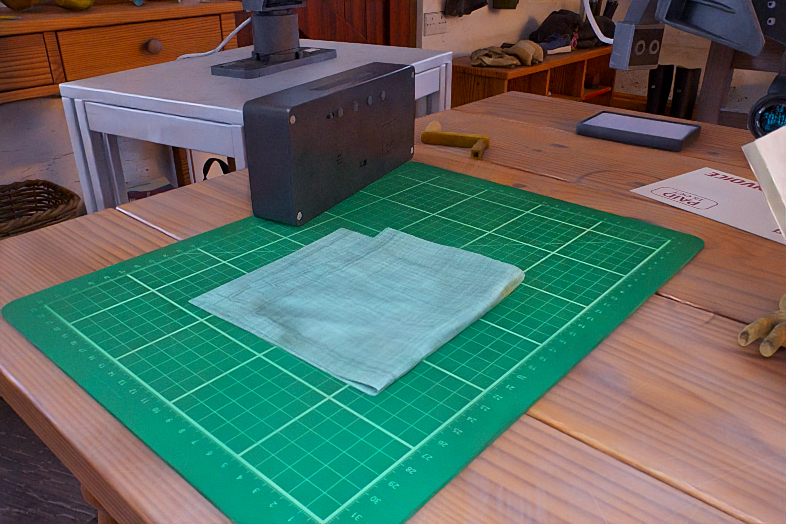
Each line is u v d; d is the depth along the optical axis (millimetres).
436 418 280
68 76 1354
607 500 243
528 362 317
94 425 280
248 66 842
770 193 146
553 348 328
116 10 1415
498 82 2581
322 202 482
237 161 699
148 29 1453
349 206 501
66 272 409
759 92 3123
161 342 333
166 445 265
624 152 637
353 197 518
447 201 510
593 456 264
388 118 548
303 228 463
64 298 373
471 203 506
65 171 1753
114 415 283
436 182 549
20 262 422
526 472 256
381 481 248
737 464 259
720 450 266
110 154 841
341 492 243
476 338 336
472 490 248
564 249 432
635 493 246
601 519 235
